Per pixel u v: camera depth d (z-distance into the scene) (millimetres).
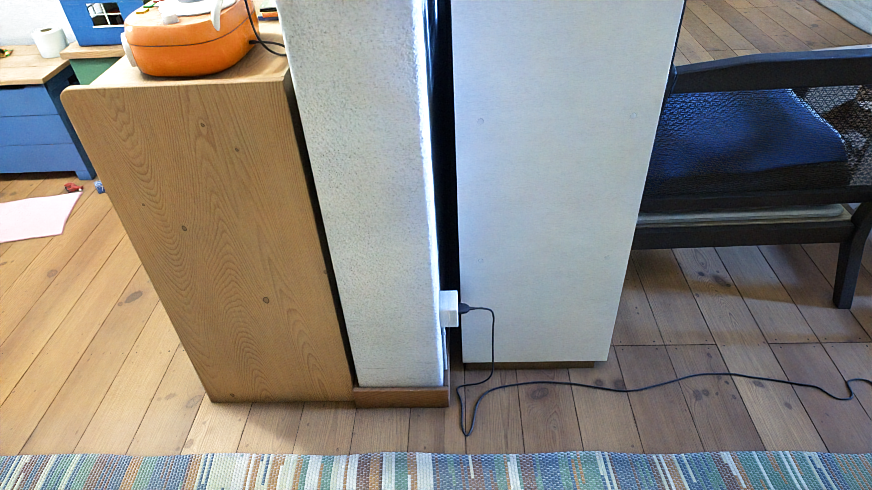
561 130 1106
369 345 1362
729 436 1383
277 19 1305
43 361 1691
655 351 1597
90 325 1798
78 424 1511
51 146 2394
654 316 1699
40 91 2237
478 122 1099
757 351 1578
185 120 1007
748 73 1189
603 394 1496
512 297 1396
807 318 1661
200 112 997
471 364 1568
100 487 1358
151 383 1605
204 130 1019
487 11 969
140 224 1159
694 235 1619
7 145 2397
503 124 1102
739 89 1221
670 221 1635
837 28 3416
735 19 3629
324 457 1388
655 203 1527
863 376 1496
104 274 1990
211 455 1409
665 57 1011
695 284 1795
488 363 1563
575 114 1084
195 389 1580
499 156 1147
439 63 1754
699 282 1801
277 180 1082
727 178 1470
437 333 1332
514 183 1186
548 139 1120
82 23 2118
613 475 1313
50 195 2418
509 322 1452
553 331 1469
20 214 2309
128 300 1879
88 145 1045
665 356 1581
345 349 1399
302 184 1086
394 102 965
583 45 1001
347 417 1483
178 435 1468
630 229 1254
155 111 998
